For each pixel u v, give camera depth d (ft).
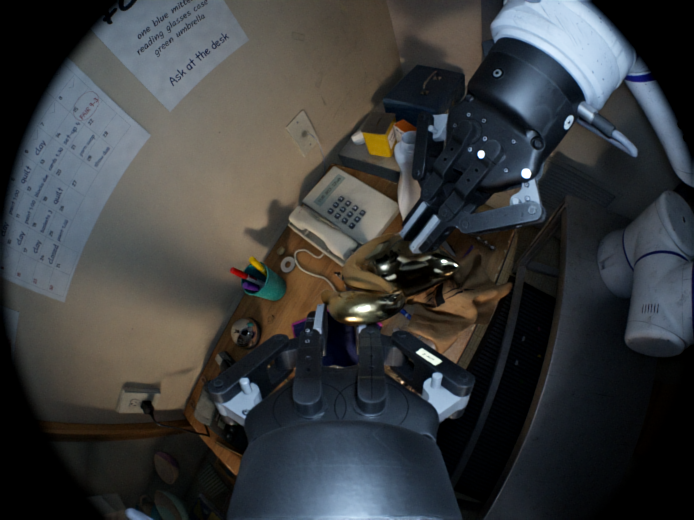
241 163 1.676
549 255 3.749
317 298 2.004
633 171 1.671
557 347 1.570
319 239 2.039
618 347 1.347
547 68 0.282
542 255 3.792
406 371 0.476
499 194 3.887
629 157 1.597
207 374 2.052
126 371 1.374
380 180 2.218
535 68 0.295
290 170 2.122
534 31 0.248
